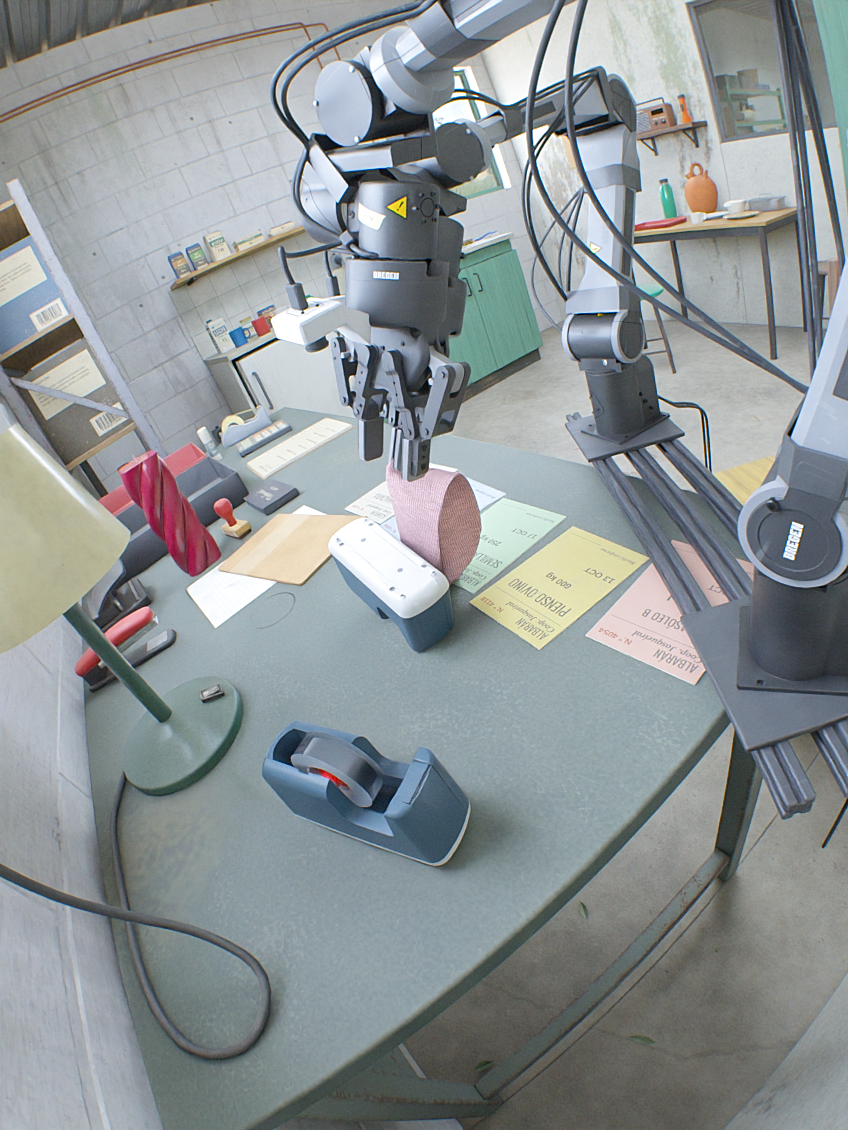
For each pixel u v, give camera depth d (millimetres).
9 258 1254
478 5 176
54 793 455
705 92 2117
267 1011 271
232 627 658
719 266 2821
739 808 666
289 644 586
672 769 322
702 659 349
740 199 2420
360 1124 442
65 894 248
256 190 2655
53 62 1769
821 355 191
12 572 325
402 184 295
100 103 2004
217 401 3015
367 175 323
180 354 2800
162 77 2103
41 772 454
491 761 381
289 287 309
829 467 200
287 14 2251
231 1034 269
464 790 369
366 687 490
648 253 3171
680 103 2193
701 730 335
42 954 278
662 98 2264
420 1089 459
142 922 272
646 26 2050
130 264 2460
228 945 289
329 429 1157
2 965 237
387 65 224
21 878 230
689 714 348
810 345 239
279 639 600
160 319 2664
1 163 1873
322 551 719
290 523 832
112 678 660
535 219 3720
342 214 335
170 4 1909
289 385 2631
